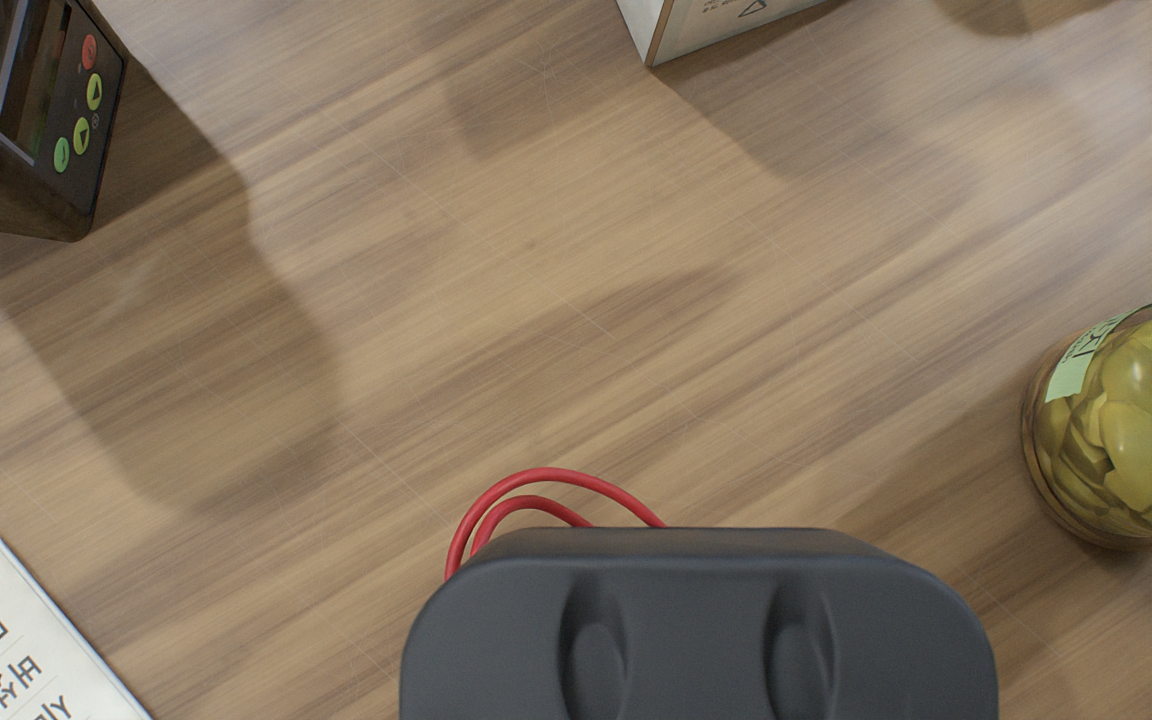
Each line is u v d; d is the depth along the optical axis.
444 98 0.424
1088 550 0.414
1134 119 0.440
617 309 0.416
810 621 0.088
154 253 0.408
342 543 0.398
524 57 0.428
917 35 0.439
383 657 0.393
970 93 0.437
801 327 0.420
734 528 0.111
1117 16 0.446
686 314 0.418
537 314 0.414
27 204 0.361
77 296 0.404
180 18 0.422
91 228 0.408
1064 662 0.408
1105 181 0.435
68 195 0.385
